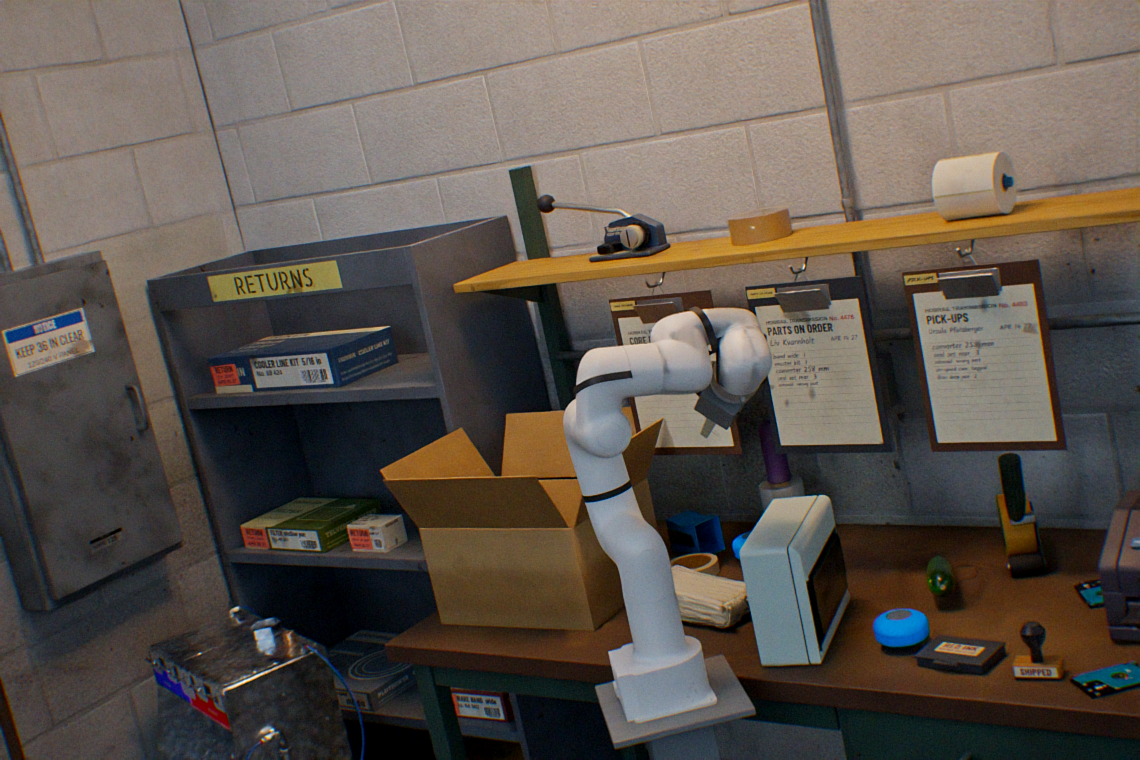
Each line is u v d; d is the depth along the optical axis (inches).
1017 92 99.88
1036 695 82.50
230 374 136.80
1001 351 93.55
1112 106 96.67
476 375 123.12
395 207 135.24
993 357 93.97
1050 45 97.84
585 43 118.46
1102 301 100.70
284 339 139.89
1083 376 102.79
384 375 130.01
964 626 93.26
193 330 140.84
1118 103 96.41
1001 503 101.16
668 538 121.81
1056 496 106.42
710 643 98.76
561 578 105.44
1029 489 107.44
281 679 119.35
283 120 140.31
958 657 87.52
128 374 130.82
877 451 100.66
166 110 141.68
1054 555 101.60
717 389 89.34
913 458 112.07
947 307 94.79
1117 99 96.37
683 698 87.52
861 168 107.84
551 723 128.82
